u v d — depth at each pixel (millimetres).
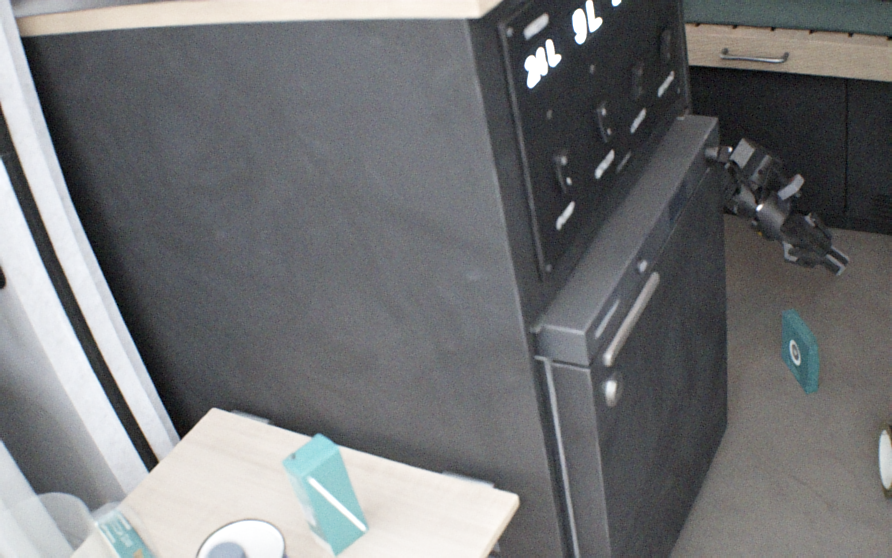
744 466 1406
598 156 901
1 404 1203
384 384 966
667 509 1164
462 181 760
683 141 1081
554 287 869
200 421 1127
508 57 721
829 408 1466
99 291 1081
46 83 970
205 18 795
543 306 853
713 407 1294
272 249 931
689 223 1061
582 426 893
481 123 717
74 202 1074
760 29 1705
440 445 980
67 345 1022
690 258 1083
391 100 748
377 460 1018
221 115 857
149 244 1039
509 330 831
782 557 1246
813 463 1377
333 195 844
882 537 1228
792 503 1323
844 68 1617
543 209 810
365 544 918
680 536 1321
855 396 1474
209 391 1159
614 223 961
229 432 1100
